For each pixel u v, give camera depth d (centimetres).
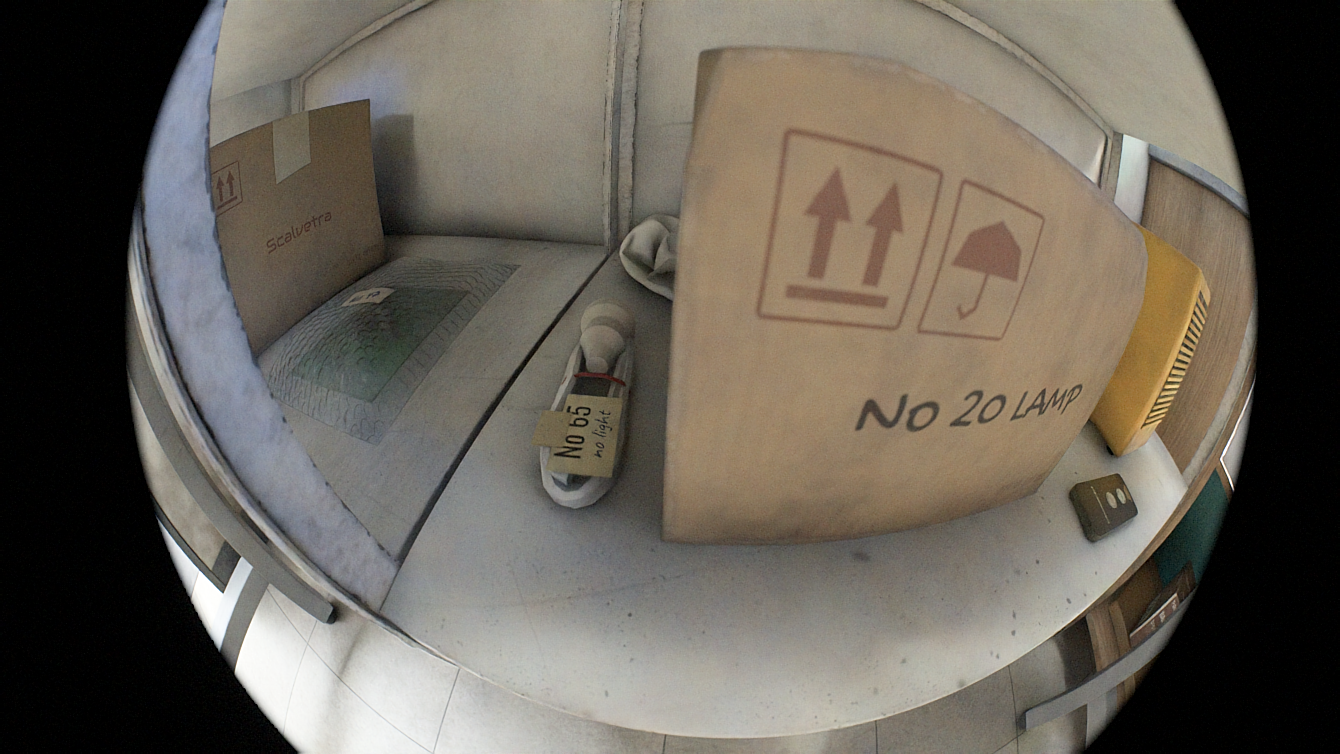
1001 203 6.0
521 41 29.9
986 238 6.4
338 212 23.8
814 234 6.7
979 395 8.8
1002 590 8.8
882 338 7.8
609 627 9.3
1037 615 6.7
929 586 10.2
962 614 8.5
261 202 13.0
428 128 34.9
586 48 30.4
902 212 6.4
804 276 7.1
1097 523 8.6
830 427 9.3
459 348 21.5
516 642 8.0
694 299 7.5
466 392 18.1
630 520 13.3
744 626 9.7
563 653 8.1
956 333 7.7
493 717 23.3
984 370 8.3
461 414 16.7
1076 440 15.9
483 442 15.4
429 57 30.0
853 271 7.0
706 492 10.8
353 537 6.7
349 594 5.5
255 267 13.6
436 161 37.2
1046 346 7.9
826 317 7.6
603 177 36.7
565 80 32.2
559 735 24.1
